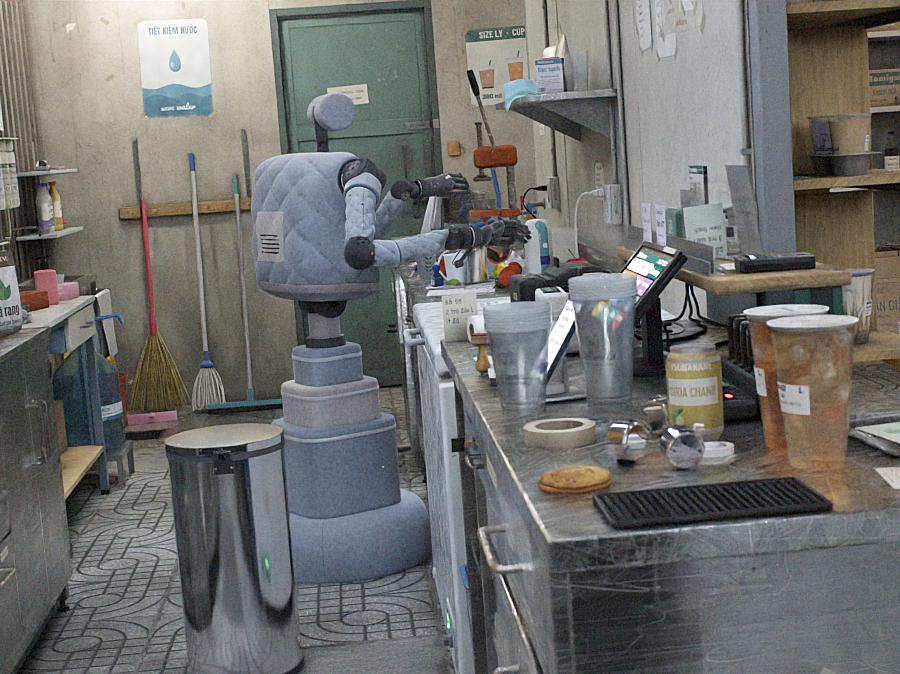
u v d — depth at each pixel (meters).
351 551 4.458
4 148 6.391
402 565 4.545
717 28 3.152
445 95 7.817
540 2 5.728
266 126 7.765
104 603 4.435
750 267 2.199
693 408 1.764
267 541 3.623
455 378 2.503
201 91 7.715
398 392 7.837
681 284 3.691
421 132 7.868
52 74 7.647
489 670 2.634
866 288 3.181
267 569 3.627
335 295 4.479
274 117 7.763
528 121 7.868
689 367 1.758
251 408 7.577
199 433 3.734
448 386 3.166
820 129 3.211
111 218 7.764
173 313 7.853
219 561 3.590
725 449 1.701
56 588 4.151
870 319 3.399
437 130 7.839
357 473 4.558
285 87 7.777
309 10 7.708
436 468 3.585
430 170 7.891
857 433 1.713
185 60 7.688
